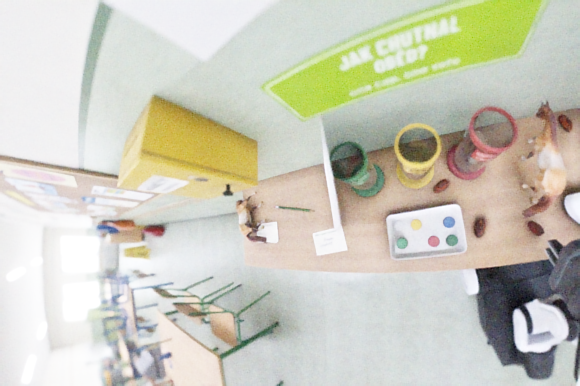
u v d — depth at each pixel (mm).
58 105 200
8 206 882
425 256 398
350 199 561
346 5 146
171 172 289
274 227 710
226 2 135
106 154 406
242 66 226
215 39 174
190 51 183
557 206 238
